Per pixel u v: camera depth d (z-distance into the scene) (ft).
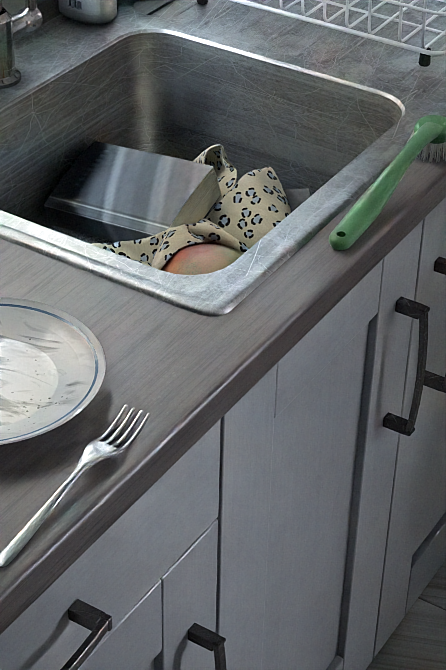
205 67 5.855
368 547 5.899
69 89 5.625
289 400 4.671
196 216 5.489
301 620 5.597
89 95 5.746
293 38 5.882
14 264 4.507
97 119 5.836
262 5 5.924
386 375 5.389
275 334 4.249
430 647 7.240
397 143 5.148
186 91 5.958
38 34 5.815
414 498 6.224
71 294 4.383
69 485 3.656
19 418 3.880
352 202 4.840
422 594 7.527
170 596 4.381
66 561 3.606
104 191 5.581
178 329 4.250
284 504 5.034
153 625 4.347
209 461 4.298
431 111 5.352
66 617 3.850
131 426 3.873
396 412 5.632
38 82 5.482
